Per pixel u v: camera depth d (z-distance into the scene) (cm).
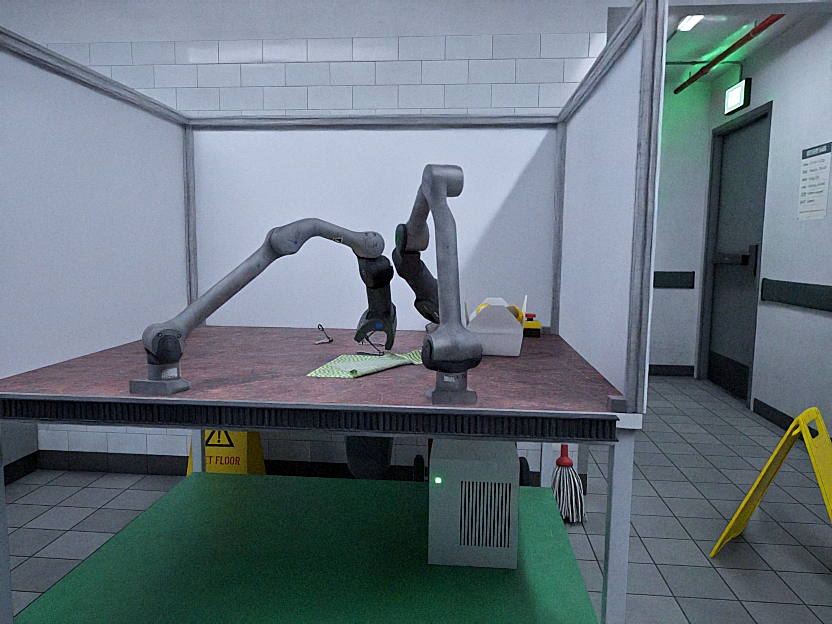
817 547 225.8
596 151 159.7
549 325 219.8
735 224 465.0
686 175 510.2
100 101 171.3
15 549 217.6
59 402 120.5
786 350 374.2
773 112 396.8
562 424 112.7
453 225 123.2
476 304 221.2
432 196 122.8
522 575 161.6
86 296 166.8
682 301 521.6
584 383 138.9
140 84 269.7
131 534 181.8
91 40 269.6
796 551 222.6
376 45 258.5
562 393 129.1
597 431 112.1
